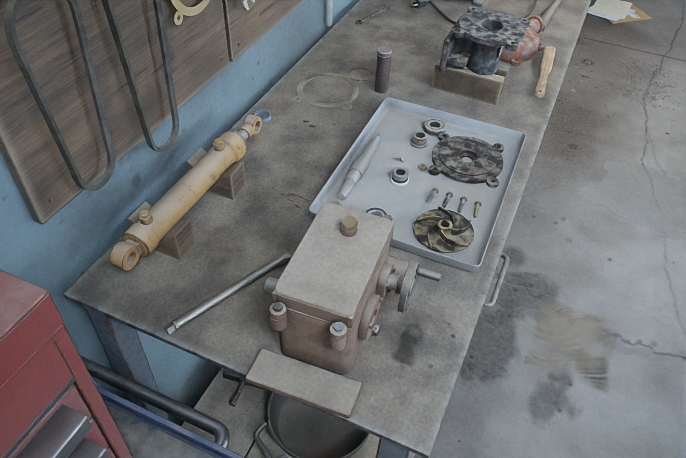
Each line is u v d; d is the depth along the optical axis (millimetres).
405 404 886
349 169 1261
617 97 3091
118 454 689
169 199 1057
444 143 1320
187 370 1627
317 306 805
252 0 1235
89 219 1054
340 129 1365
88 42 890
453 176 1242
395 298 1025
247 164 1265
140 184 1159
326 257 865
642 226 2414
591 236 2364
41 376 518
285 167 1263
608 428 1790
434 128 1349
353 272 847
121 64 971
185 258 1073
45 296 490
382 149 1314
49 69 840
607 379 1908
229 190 1169
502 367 1926
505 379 1895
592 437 1768
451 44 1403
